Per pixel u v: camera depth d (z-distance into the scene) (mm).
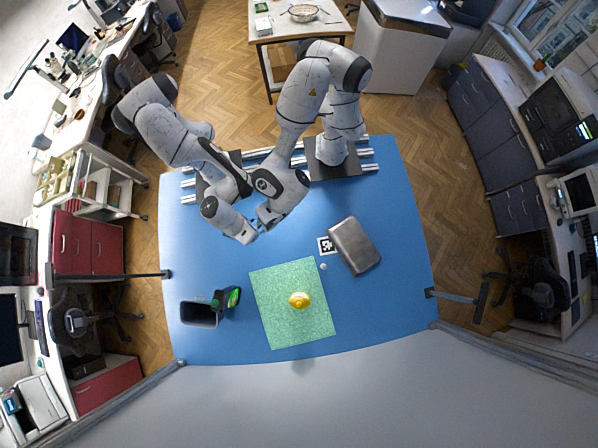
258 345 960
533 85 1333
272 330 973
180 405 546
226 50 2377
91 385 871
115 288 1713
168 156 476
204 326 853
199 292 1015
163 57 2403
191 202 1100
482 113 1610
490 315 1624
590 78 634
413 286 1012
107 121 1386
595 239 853
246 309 999
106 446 247
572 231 1030
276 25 1311
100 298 1684
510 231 1556
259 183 600
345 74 429
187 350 946
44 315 753
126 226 1853
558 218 1067
